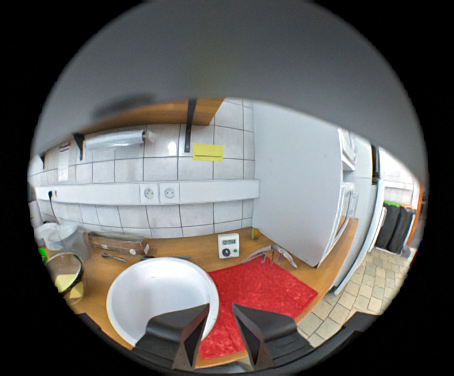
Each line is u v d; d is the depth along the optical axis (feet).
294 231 1.092
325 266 0.692
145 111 0.832
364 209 1.300
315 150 0.846
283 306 0.424
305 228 0.956
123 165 1.086
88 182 0.802
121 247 0.790
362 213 1.340
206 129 1.508
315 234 0.829
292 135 1.090
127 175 1.127
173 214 1.438
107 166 0.965
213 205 1.668
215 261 1.050
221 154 1.632
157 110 0.883
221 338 0.219
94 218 0.862
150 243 1.180
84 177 0.752
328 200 0.739
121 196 0.983
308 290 0.494
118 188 0.959
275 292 0.580
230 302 0.529
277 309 0.411
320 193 0.823
